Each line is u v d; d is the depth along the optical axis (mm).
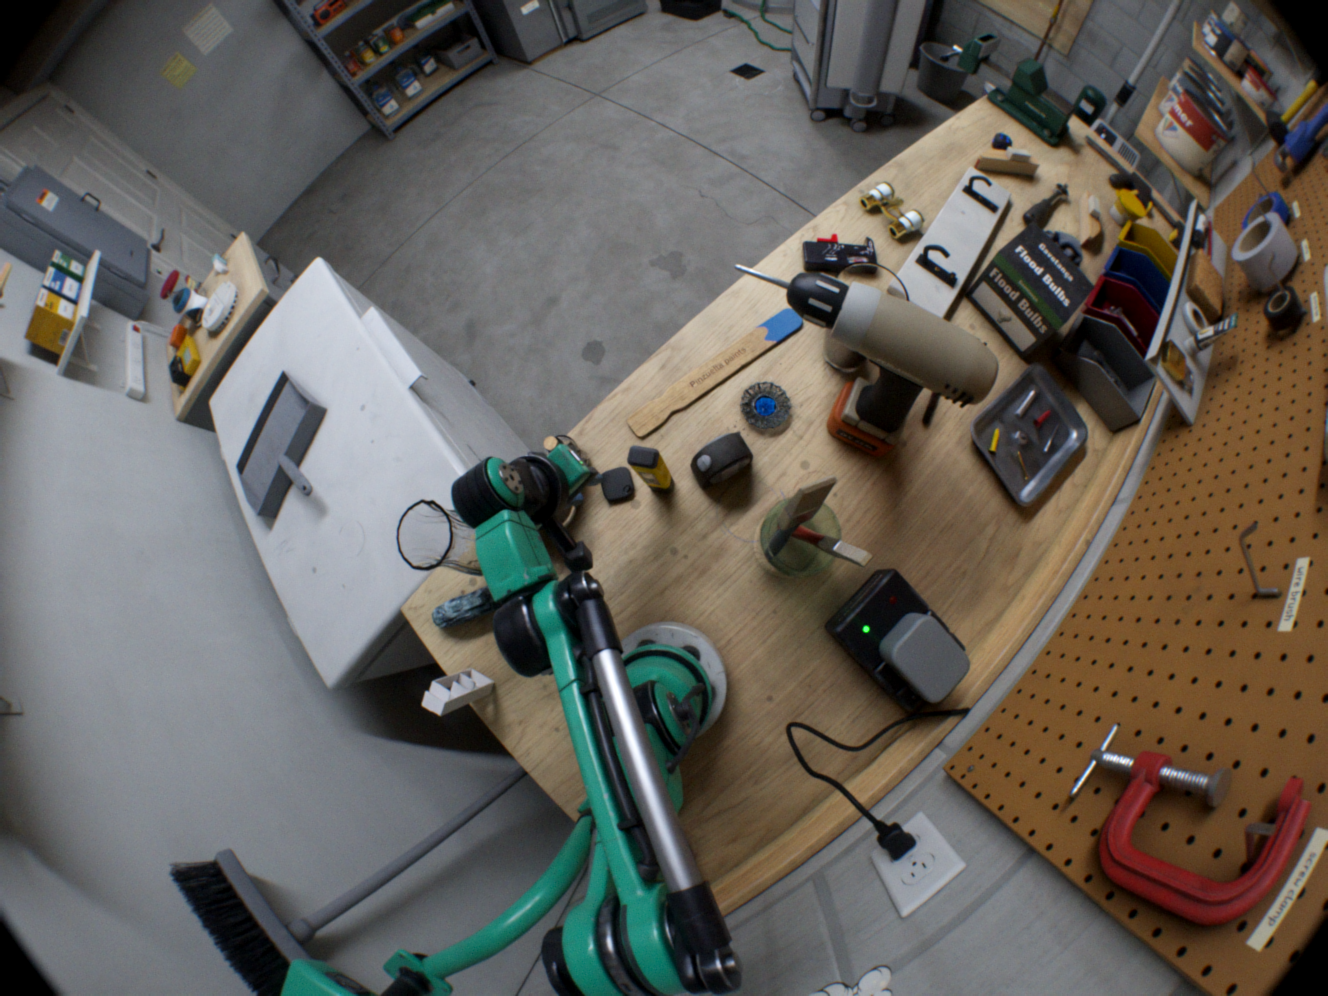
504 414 1639
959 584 537
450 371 1377
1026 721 325
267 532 741
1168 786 138
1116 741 210
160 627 485
